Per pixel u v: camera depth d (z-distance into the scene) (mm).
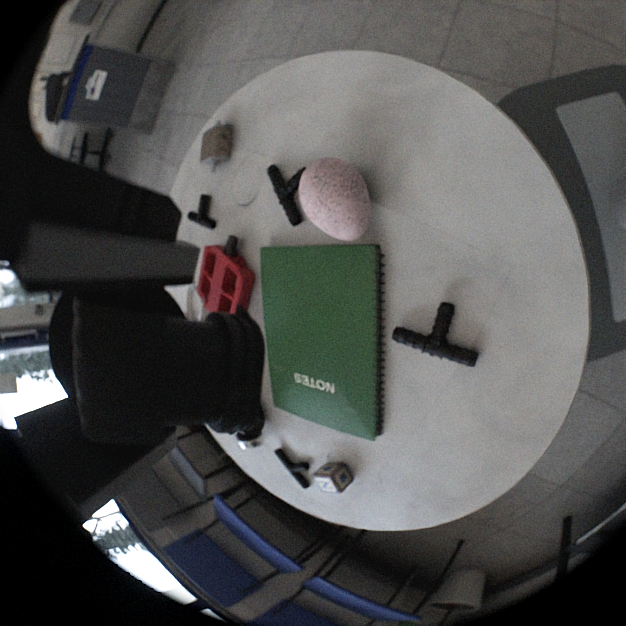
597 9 376
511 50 589
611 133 281
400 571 801
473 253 227
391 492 269
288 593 527
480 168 220
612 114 273
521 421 200
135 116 1586
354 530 939
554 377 187
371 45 816
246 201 363
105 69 1155
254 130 355
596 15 389
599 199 308
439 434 242
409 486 257
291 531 934
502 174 210
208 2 1498
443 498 235
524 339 204
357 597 383
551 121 345
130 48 2479
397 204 260
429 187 244
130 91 1439
